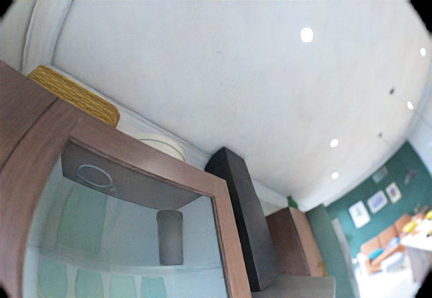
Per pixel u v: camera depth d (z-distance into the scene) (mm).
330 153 1250
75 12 213
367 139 1221
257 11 372
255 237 566
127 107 616
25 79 95
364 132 1083
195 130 797
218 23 409
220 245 281
